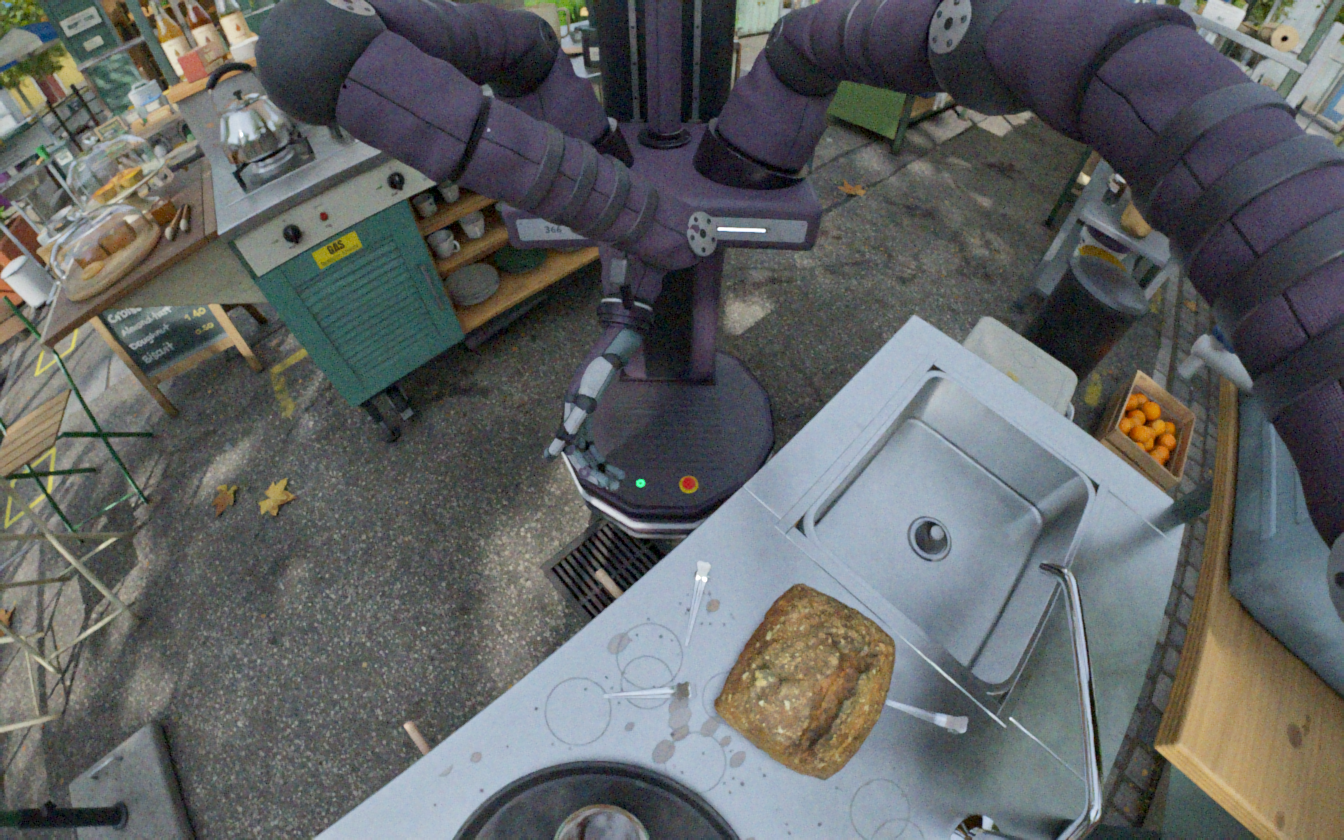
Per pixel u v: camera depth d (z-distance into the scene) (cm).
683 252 46.5
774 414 160.7
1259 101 10.3
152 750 83.4
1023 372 117.1
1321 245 8.5
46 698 88.5
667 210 43.1
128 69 430.2
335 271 106.3
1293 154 9.3
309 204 91.3
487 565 129.5
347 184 95.2
